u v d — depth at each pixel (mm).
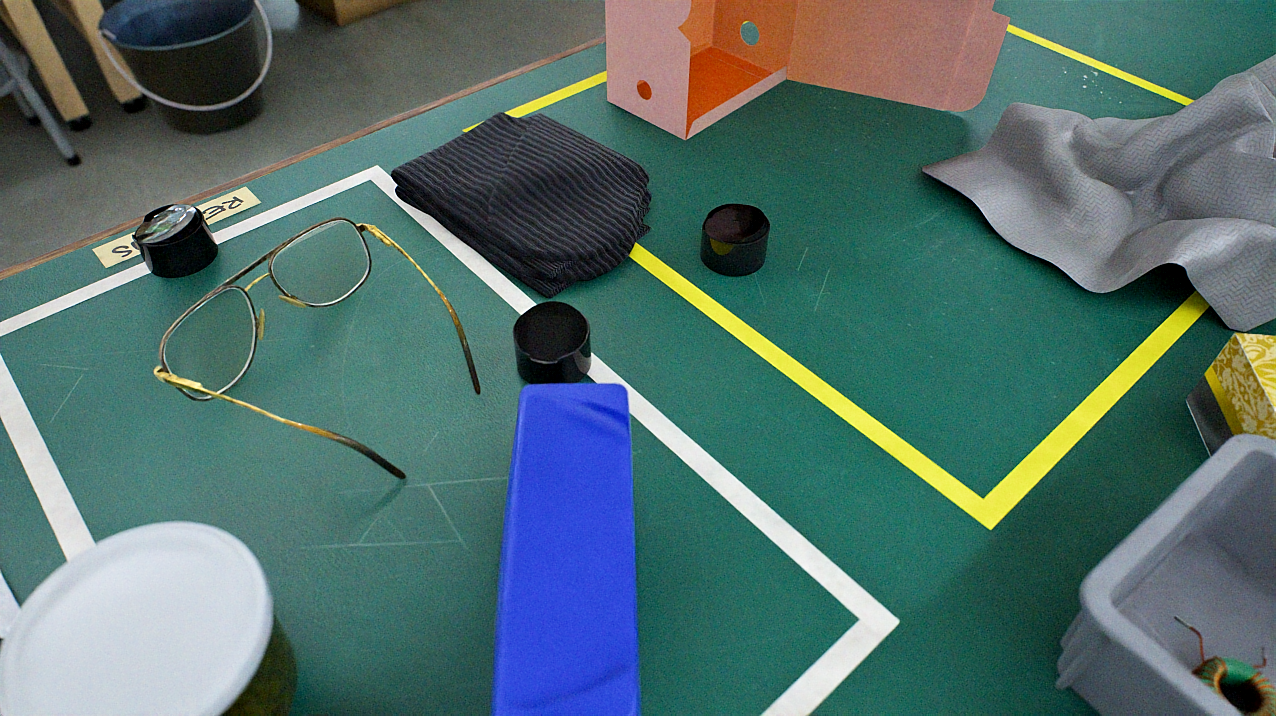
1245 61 722
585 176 546
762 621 366
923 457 427
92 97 2064
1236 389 414
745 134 628
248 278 510
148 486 407
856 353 477
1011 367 471
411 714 336
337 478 413
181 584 295
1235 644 360
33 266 515
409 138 616
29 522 392
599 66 694
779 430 438
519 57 2234
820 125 639
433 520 397
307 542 388
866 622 366
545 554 322
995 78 693
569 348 442
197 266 510
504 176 539
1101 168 568
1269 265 471
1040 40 740
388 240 483
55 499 401
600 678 295
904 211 567
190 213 505
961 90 640
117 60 1926
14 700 266
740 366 468
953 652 358
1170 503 337
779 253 535
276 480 411
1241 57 727
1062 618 369
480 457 423
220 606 290
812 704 342
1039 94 677
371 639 357
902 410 449
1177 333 492
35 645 279
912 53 634
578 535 332
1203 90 687
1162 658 293
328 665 349
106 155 1896
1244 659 356
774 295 508
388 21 2362
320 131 1977
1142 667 306
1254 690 333
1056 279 523
